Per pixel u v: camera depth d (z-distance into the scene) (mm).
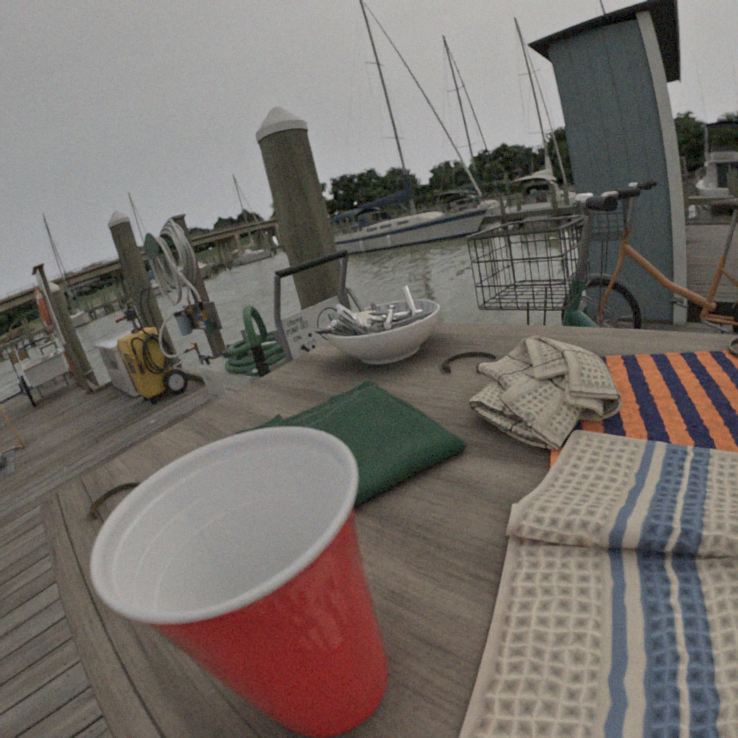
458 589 199
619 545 177
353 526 121
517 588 184
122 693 159
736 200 1389
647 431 269
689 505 182
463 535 236
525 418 299
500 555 213
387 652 172
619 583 165
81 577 254
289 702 111
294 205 2050
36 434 3456
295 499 166
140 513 135
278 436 160
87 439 2967
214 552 160
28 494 2223
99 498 355
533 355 340
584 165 2402
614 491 220
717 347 358
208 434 460
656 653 125
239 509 166
